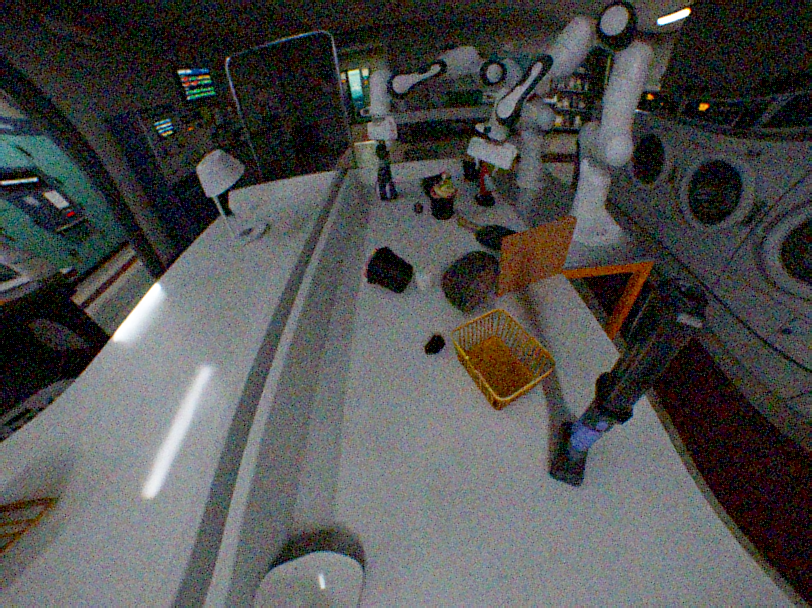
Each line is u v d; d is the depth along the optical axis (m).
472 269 0.593
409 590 0.295
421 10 3.854
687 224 1.582
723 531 0.280
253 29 3.155
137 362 0.633
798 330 0.988
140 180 2.215
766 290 1.085
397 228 1.033
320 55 5.081
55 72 1.571
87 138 1.721
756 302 1.136
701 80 1.833
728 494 0.833
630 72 0.570
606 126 0.669
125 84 1.989
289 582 0.282
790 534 0.751
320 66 5.231
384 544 0.341
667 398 1.193
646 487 0.339
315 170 4.965
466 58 0.943
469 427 0.462
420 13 4.065
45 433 0.479
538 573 0.290
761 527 0.762
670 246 1.782
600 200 0.822
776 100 1.260
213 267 0.972
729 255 1.272
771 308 1.072
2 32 1.428
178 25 2.221
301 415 0.484
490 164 3.036
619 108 0.633
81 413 0.512
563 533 0.321
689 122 1.632
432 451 0.438
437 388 0.526
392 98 1.045
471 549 0.326
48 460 0.433
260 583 0.276
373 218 1.121
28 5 1.526
